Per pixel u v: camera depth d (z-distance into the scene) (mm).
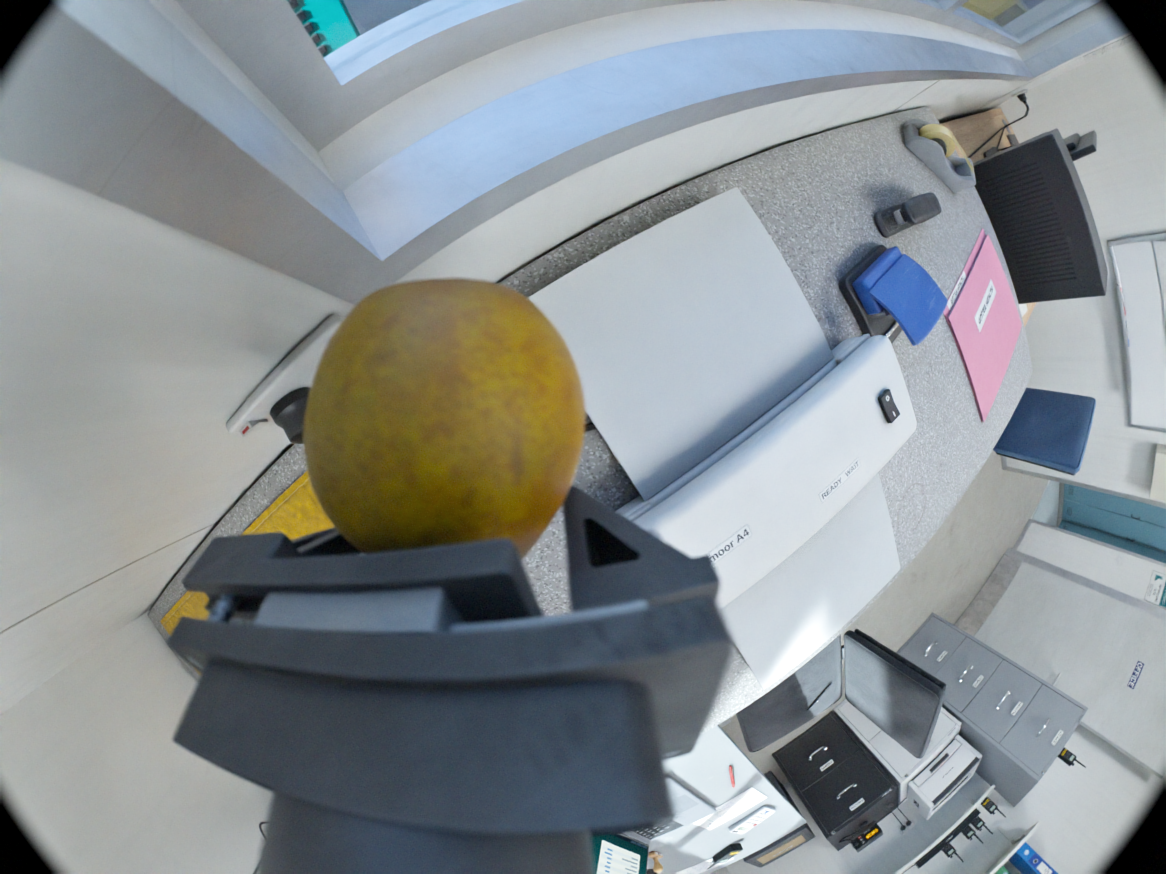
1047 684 636
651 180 289
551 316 297
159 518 185
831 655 959
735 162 325
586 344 302
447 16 119
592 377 306
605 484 351
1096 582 814
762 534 293
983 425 411
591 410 309
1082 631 728
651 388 312
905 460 391
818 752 1424
